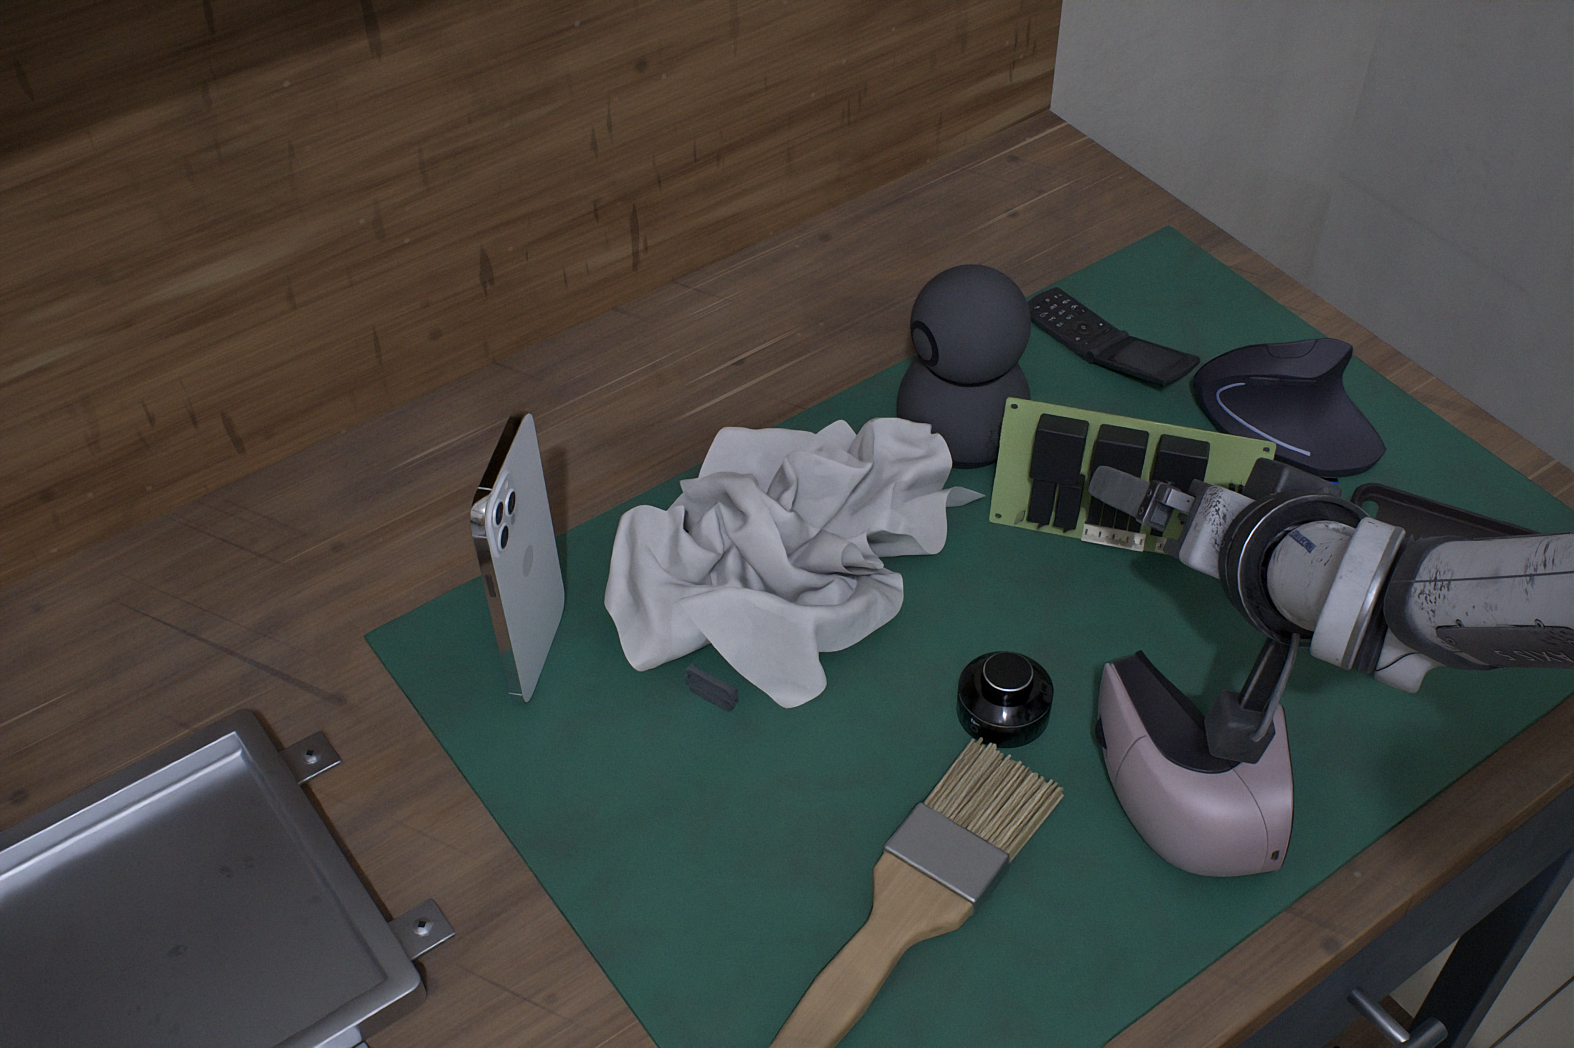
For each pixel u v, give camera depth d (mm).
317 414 1055
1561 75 1417
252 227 944
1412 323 1680
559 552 1002
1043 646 953
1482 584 587
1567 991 1716
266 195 937
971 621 965
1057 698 929
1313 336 1123
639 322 1144
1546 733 916
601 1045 801
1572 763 903
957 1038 798
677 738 913
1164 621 964
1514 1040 1682
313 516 1028
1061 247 1194
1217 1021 807
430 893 856
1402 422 1069
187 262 933
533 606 910
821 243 1199
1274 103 1524
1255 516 757
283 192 942
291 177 939
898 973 820
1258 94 1499
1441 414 1079
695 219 1148
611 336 1135
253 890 853
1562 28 1396
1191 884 851
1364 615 661
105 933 838
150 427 986
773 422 1079
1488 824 878
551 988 821
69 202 870
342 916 842
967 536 1008
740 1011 808
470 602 977
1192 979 822
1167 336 1124
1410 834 874
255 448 1042
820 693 925
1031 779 876
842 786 892
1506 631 577
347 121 939
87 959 828
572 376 1109
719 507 951
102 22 823
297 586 992
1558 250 1499
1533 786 893
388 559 1005
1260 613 762
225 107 890
